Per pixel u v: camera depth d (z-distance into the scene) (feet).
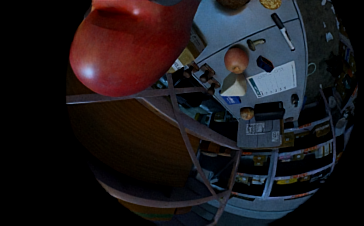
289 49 0.669
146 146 0.928
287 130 3.737
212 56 1.059
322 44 1.564
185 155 1.369
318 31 1.349
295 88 0.981
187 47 0.691
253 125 1.744
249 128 1.767
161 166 0.952
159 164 0.946
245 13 0.593
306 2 0.865
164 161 1.034
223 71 1.189
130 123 0.863
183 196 0.823
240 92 0.981
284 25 0.523
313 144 2.468
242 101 1.569
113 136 0.580
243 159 5.537
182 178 1.095
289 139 3.433
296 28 0.476
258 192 2.525
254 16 0.586
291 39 0.584
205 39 0.910
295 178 1.476
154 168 0.849
